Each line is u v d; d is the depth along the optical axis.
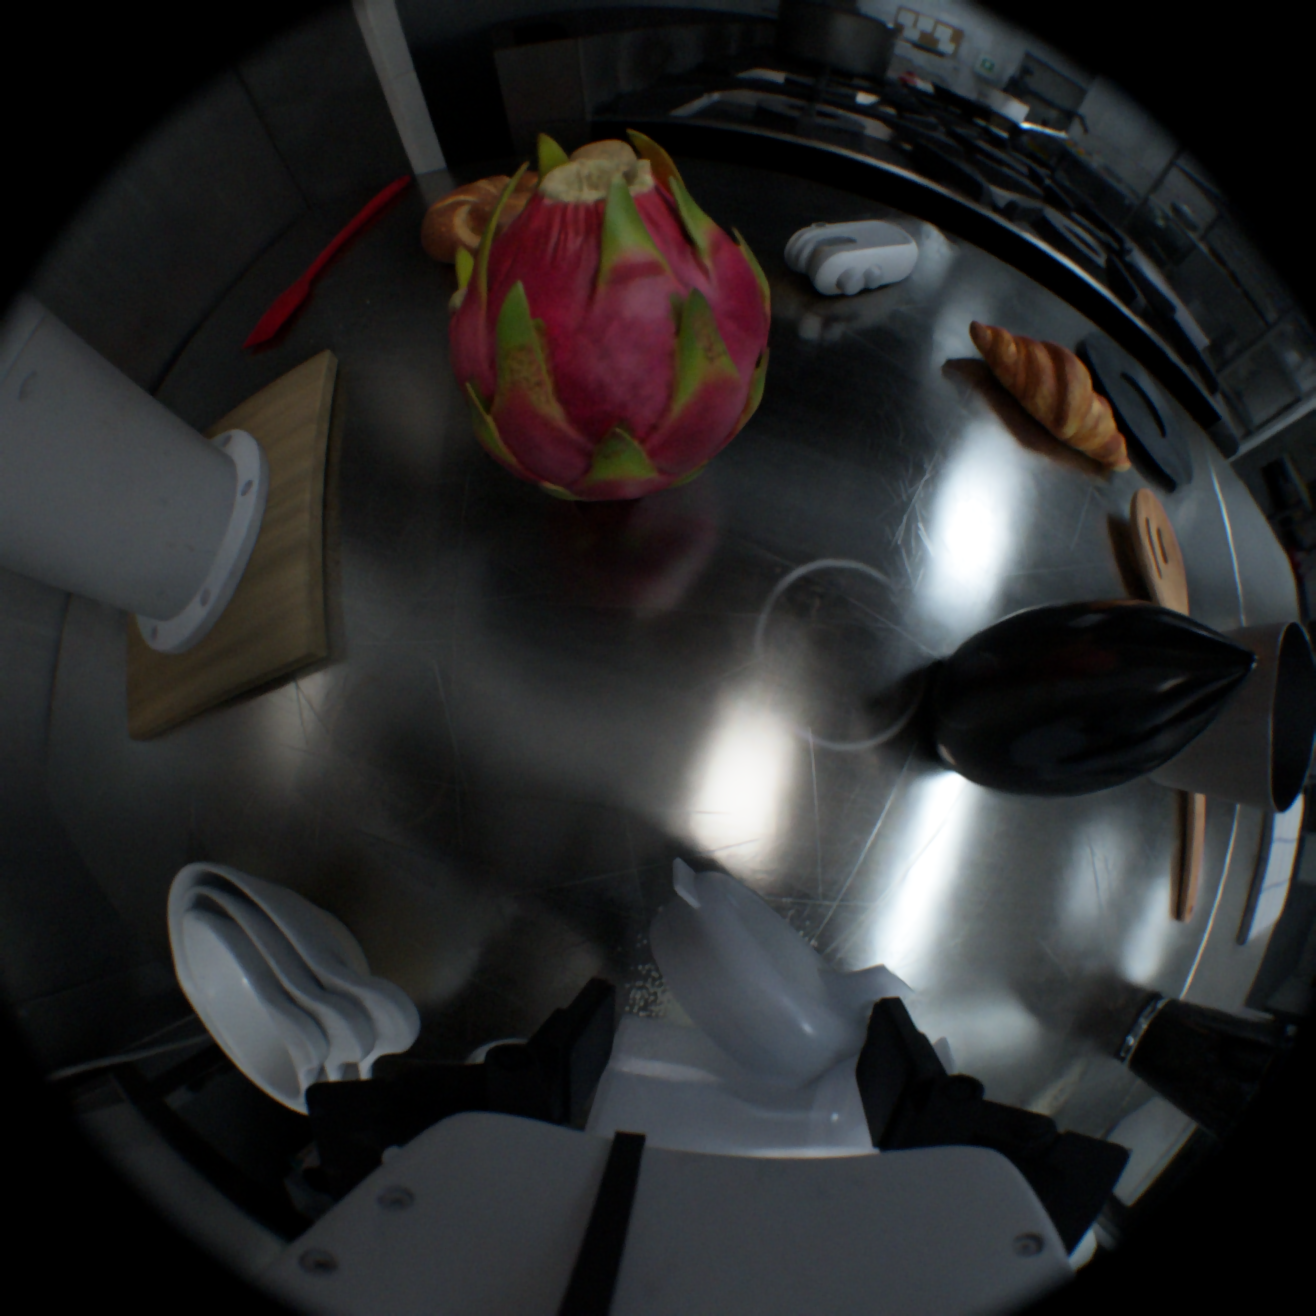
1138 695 0.064
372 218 0.220
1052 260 0.199
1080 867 0.145
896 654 0.161
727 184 0.213
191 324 0.208
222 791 0.152
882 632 0.162
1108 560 0.168
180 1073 0.197
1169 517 0.175
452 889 0.149
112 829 0.145
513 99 0.180
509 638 0.162
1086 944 0.138
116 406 0.064
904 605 0.163
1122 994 0.129
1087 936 0.139
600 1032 0.099
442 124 0.210
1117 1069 0.115
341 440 0.177
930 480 0.172
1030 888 0.145
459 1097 0.060
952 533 0.168
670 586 0.164
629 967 0.145
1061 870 0.146
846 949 0.145
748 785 0.154
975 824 0.151
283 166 0.163
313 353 0.190
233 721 0.157
